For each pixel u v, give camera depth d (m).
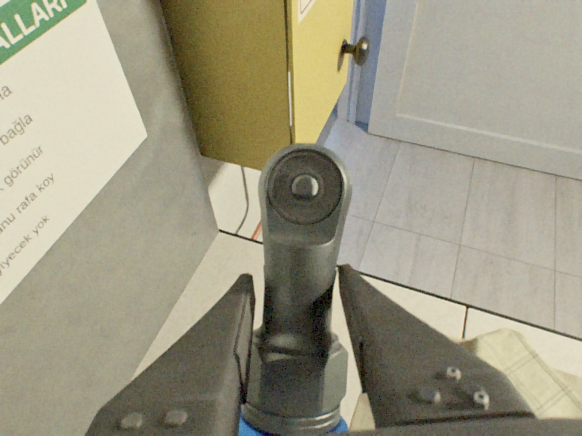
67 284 0.336
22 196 0.274
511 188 1.664
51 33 0.263
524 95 1.517
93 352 0.393
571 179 1.686
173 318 0.516
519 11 1.326
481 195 1.646
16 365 0.310
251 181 0.703
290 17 0.340
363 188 1.682
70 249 0.329
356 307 0.132
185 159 0.455
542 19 1.321
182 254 0.506
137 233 0.408
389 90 1.672
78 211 0.324
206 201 0.529
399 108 1.738
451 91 1.603
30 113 0.263
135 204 0.392
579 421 0.077
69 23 0.273
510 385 0.094
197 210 0.512
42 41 0.258
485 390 0.093
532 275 1.427
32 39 0.252
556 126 1.561
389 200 1.641
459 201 1.630
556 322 1.325
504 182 1.684
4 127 0.250
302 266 0.145
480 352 0.460
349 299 0.139
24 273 0.292
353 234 1.547
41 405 0.346
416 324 0.119
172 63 0.388
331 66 0.497
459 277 1.428
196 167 0.482
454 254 1.484
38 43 0.256
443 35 1.460
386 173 1.729
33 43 0.253
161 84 0.381
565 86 1.445
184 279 0.529
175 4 0.368
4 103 0.246
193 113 0.463
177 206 0.465
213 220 0.564
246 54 0.380
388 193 1.663
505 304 1.365
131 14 0.324
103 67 0.309
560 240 1.510
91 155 0.321
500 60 1.456
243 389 0.120
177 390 0.101
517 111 1.570
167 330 0.506
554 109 1.517
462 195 1.648
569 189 1.654
